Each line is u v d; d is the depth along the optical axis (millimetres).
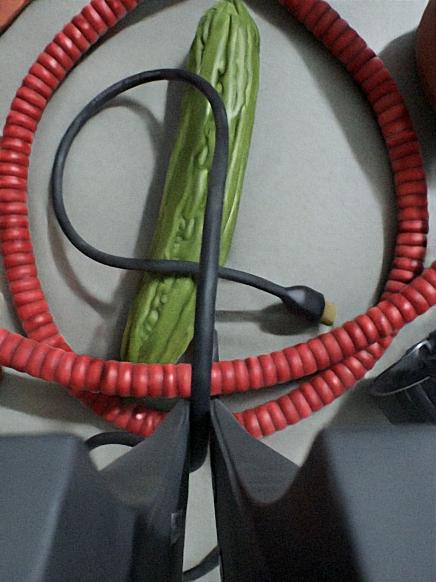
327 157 248
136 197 247
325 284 246
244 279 212
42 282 246
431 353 239
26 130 236
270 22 250
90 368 204
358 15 250
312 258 246
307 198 247
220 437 100
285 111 249
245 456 86
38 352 204
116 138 248
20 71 249
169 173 220
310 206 247
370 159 248
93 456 243
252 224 247
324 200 247
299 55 250
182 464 104
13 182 234
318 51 250
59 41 235
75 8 251
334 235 247
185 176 212
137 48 250
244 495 68
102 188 247
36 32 250
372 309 222
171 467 83
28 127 237
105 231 247
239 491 72
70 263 246
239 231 247
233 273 210
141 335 215
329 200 247
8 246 232
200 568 235
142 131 248
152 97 249
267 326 245
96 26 236
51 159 248
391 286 234
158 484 72
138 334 215
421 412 201
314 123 249
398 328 219
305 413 230
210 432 127
